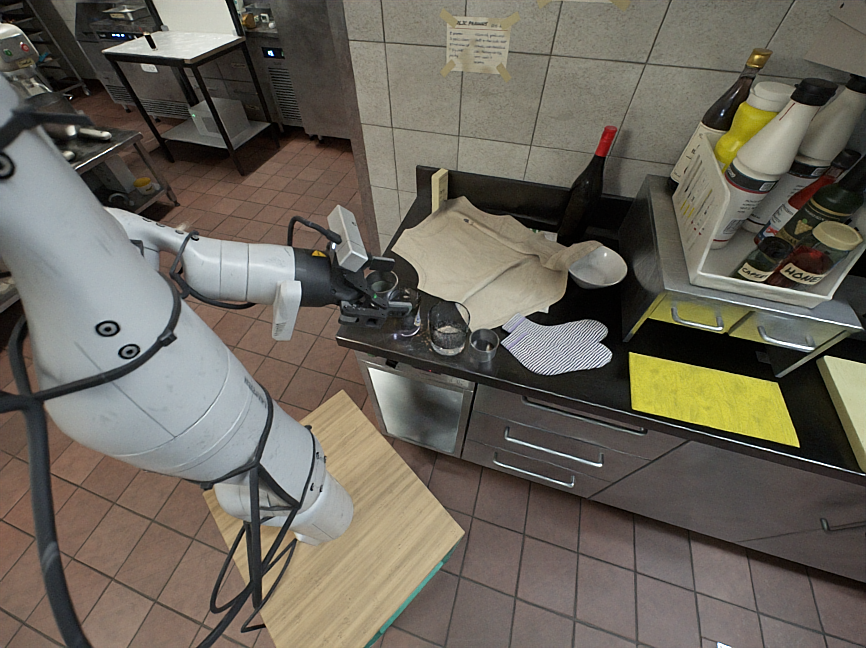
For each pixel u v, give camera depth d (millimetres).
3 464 1516
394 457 686
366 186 1196
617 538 1317
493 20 752
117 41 3101
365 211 1283
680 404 676
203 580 1255
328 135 3128
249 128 3076
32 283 127
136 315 154
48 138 126
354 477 664
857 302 790
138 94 3460
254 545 263
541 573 1255
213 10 2589
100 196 2561
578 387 707
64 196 121
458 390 912
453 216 1061
